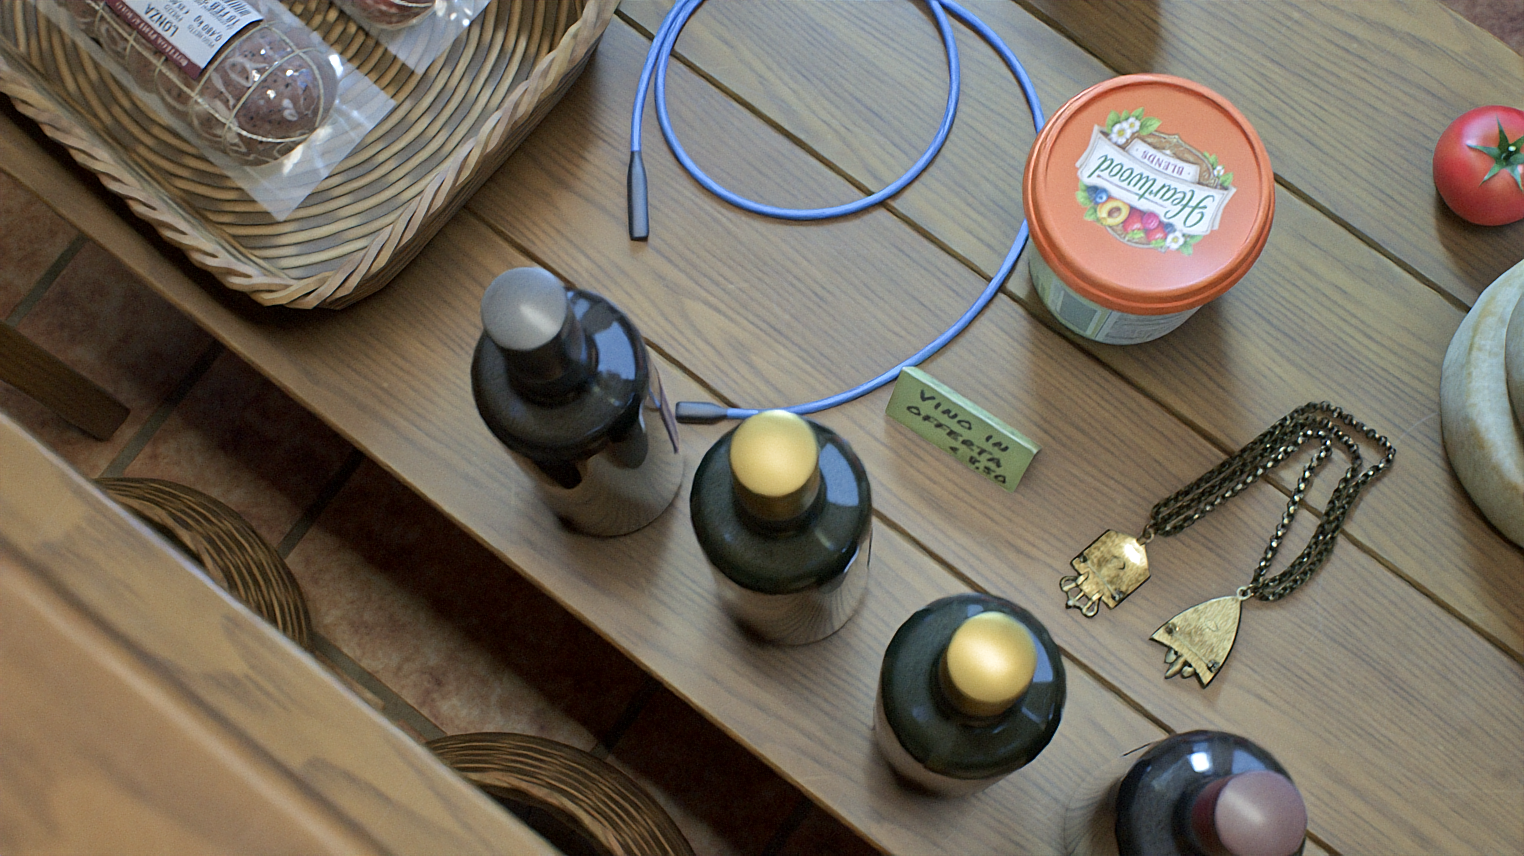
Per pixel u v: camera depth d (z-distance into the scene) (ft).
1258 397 3.502
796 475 2.506
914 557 3.473
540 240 3.604
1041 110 3.599
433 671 5.713
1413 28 3.616
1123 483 3.483
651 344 3.566
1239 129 3.212
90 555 2.521
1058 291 3.358
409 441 3.545
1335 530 3.450
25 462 2.547
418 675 5.713
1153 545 3.461
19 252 5.992
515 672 5.704
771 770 5.627
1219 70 3.615
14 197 6.024
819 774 3.411
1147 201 3.196
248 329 3.594
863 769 3.410
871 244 3.580
